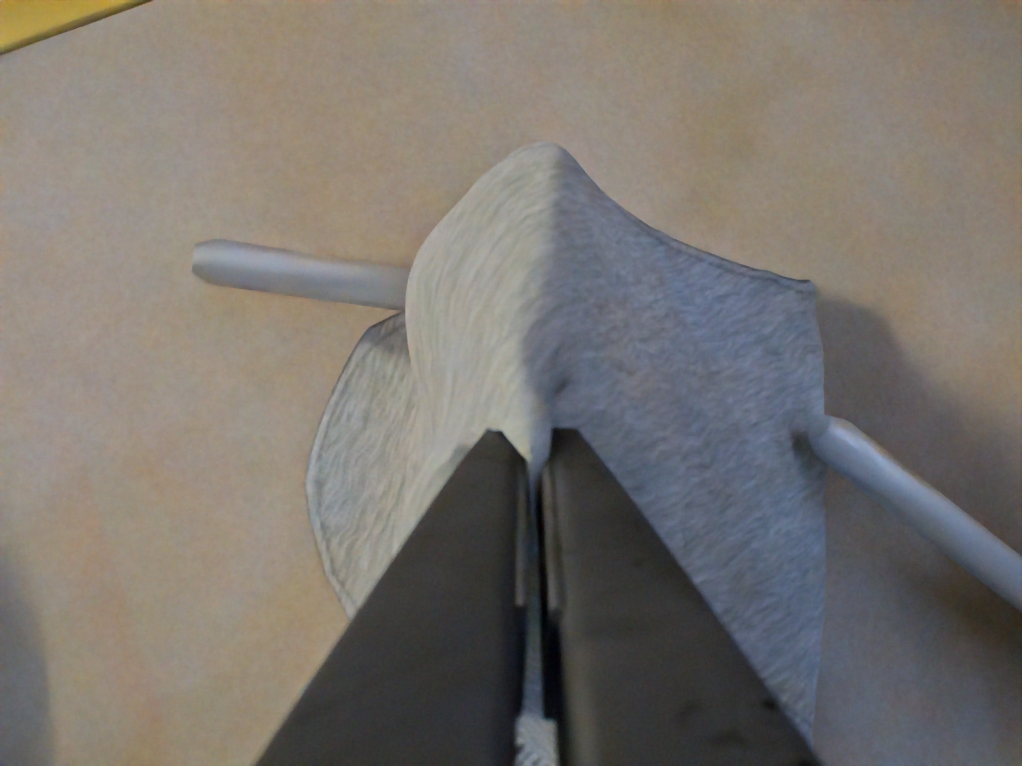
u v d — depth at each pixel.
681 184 0.191
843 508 0.178
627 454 0.119
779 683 0.149
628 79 0.195
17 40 0.182
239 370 0.172
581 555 0.074
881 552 0.177
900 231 0.193
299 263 0.151
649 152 0.191
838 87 0.200
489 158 0.187
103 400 0.169
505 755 0.052
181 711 0.158
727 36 0.200
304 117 0.185
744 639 0.145
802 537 0.158
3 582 0.160
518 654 0.070
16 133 0.178
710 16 0.200
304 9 0.191
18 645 0.158
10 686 0.156
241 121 0.184
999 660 0.175
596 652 0.062
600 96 0.193
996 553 0.158
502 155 0.188
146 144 0.181
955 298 0.191
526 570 0.073
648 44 0.197
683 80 0.196
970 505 0.181
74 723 0.156
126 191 0.178
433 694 0.056
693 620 0.066
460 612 0.066
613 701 0.056
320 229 0.180
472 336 0.114
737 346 0.162
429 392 0.143
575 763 0.054
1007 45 0.207
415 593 0.068
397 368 0.168
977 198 0.197
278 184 0.182
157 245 0.176
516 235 0.123
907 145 0.198
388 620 0.064
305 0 0.191
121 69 0.184
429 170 0.185
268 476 0.169
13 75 0.181
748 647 0.146
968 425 0.185
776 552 0.152
